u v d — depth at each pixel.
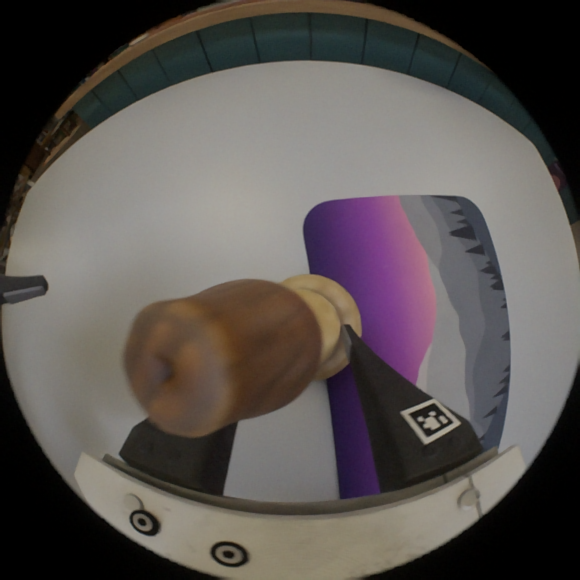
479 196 0.184
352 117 0.210
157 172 0.215
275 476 0.154
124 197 0.215
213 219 0.196
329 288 0.161
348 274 0.176
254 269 0.186
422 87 0.225
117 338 0.185
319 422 0.162
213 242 0.192
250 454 0.160
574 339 0.127
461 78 0.221
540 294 0.157
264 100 0.225
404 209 0.182
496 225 0.177
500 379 0.146
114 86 0.243
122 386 0.176
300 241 0.187
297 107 0.218
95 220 0.215
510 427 0.133
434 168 0.192
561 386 0.119
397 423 0.050
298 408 0.165
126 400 0.173
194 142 0.219
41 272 0.219
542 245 0.166
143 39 0.132
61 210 0.236
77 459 0.156
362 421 0.156
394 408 0.056
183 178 0.209
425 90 0.223
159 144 0.226
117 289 0.194
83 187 0.235
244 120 0.219
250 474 0.156
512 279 0.166
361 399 0.078
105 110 0.313
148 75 0.266
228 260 0.189
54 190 0.259
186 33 0.158
